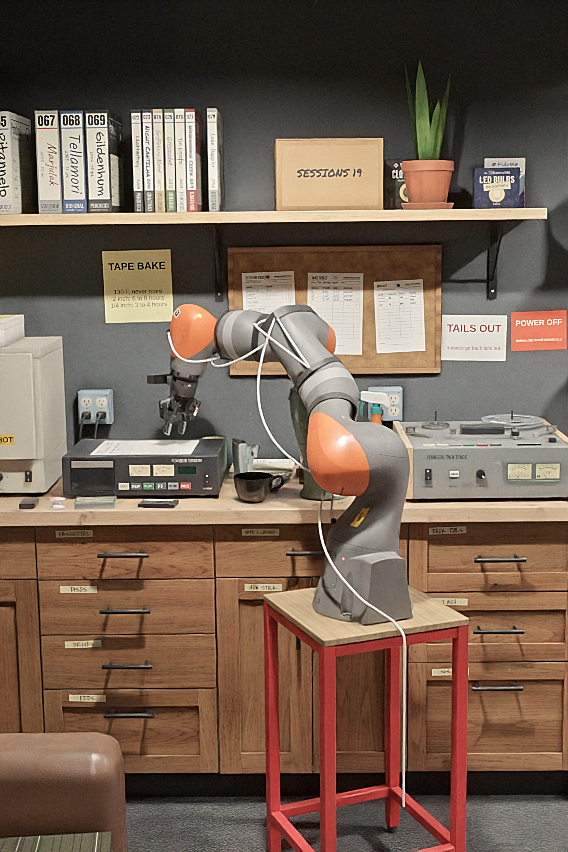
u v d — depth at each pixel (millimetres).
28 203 3609
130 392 3789
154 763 3358
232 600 3279
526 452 3234
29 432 3318
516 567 3264
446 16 3594
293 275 3710
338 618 2804
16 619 3294
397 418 3738
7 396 3302
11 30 3612
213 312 3745
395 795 3177
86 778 2331
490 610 3285
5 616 3300
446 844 2907
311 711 3329
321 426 2815
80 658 3310
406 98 3634
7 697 3339
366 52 3613
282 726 3345
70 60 3625
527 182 3671
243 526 3244
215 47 3614
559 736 3342
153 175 3392
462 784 2871
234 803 3407
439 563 3264
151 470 3328
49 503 3308
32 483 3369
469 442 3313
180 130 3372
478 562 3212
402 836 3213
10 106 3648
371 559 2767
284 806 3106
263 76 3627
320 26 3602
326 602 2834
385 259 3700
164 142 3415
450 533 3241
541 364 3762
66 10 3601
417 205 3453
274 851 3097
